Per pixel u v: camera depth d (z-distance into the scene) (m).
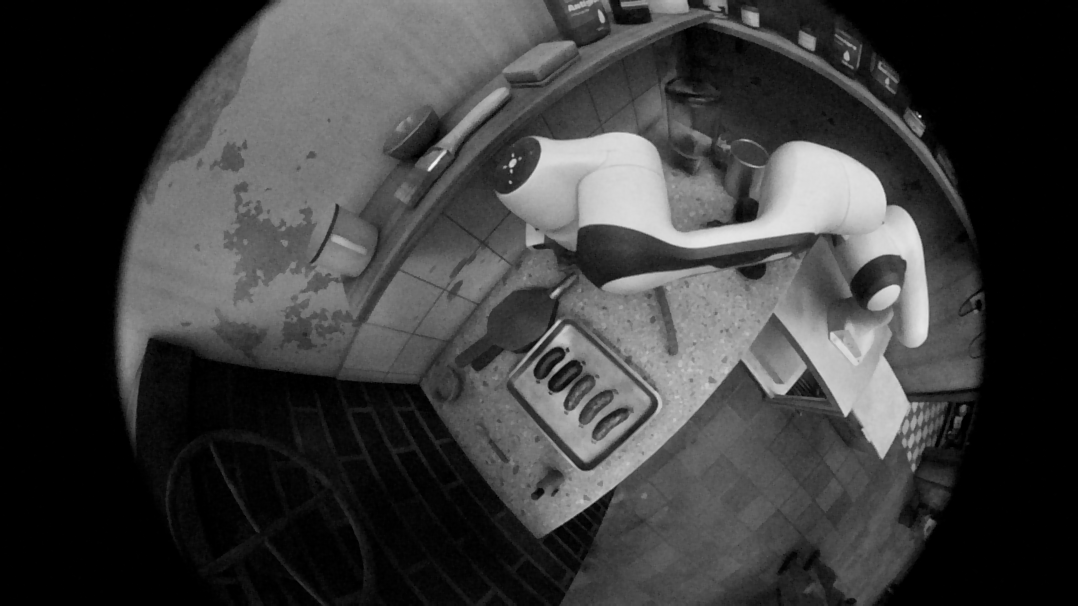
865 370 0.417
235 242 0.194
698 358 0.525
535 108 0.256
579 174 0.230
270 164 0.179
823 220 0.152
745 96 0.483
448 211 0.483
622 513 1.271
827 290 0.520
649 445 0.528
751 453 1.077
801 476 0.901
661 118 0.659
